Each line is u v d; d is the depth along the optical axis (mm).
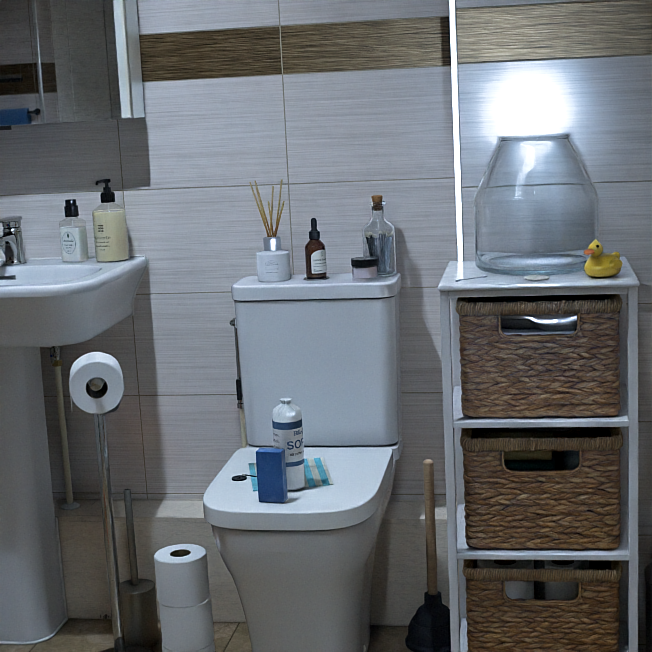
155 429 3096
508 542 2406
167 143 2955
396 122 2862
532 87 2536
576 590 2458
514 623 2438
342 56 2853
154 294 3032
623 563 2662
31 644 2950
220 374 3042
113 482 3141
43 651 2908
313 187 2920
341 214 2922
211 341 3030
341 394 2835
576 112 2531
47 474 2995
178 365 3055
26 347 2880
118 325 3060
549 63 2521
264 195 2942
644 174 2533
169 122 2945
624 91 2508
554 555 2382
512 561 2506
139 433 3105
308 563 2428
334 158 2900
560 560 2499
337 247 2938
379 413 2830
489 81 2547
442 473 3001
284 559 2430
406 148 2870
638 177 2536
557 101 2533
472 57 2543
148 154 2968
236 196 2953
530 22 2512
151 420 3093
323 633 2513
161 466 3112
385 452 2743
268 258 2841
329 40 2851
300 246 2951
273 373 2850
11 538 2909
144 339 3056
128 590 2884
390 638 2890
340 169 2903
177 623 2630
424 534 2900
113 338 3068
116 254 2928
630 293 2266
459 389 2610
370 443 2848
